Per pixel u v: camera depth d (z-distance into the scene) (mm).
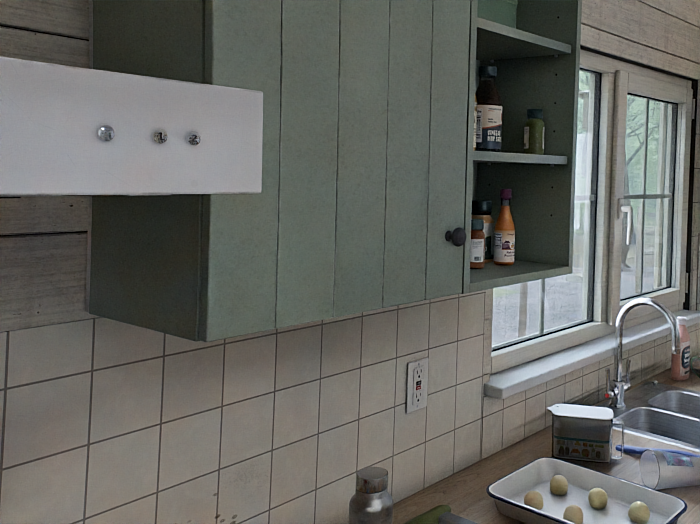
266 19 999
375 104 1164
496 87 1786
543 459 1834
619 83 2516
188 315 968
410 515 1623
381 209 1183
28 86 650
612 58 2512
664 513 1656
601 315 2521
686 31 2914
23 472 1073
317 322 1470
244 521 1360
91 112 690
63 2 1093
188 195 969
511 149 1760
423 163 1259
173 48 986
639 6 2577
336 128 1102
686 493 1783
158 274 1010
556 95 1684
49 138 664
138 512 1204
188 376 1257
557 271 1627
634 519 1615
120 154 711
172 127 750
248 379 1350
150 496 1218
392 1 1186
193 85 767
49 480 1099
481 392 1916
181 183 760
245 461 1354
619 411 2348
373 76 1159
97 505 1154
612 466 1921
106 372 1151
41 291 1084
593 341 2457
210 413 1293
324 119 1083
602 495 1676
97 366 1141
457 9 1316
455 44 1316
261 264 1007
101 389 1147
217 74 944
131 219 1050
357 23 1128
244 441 1350
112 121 704
